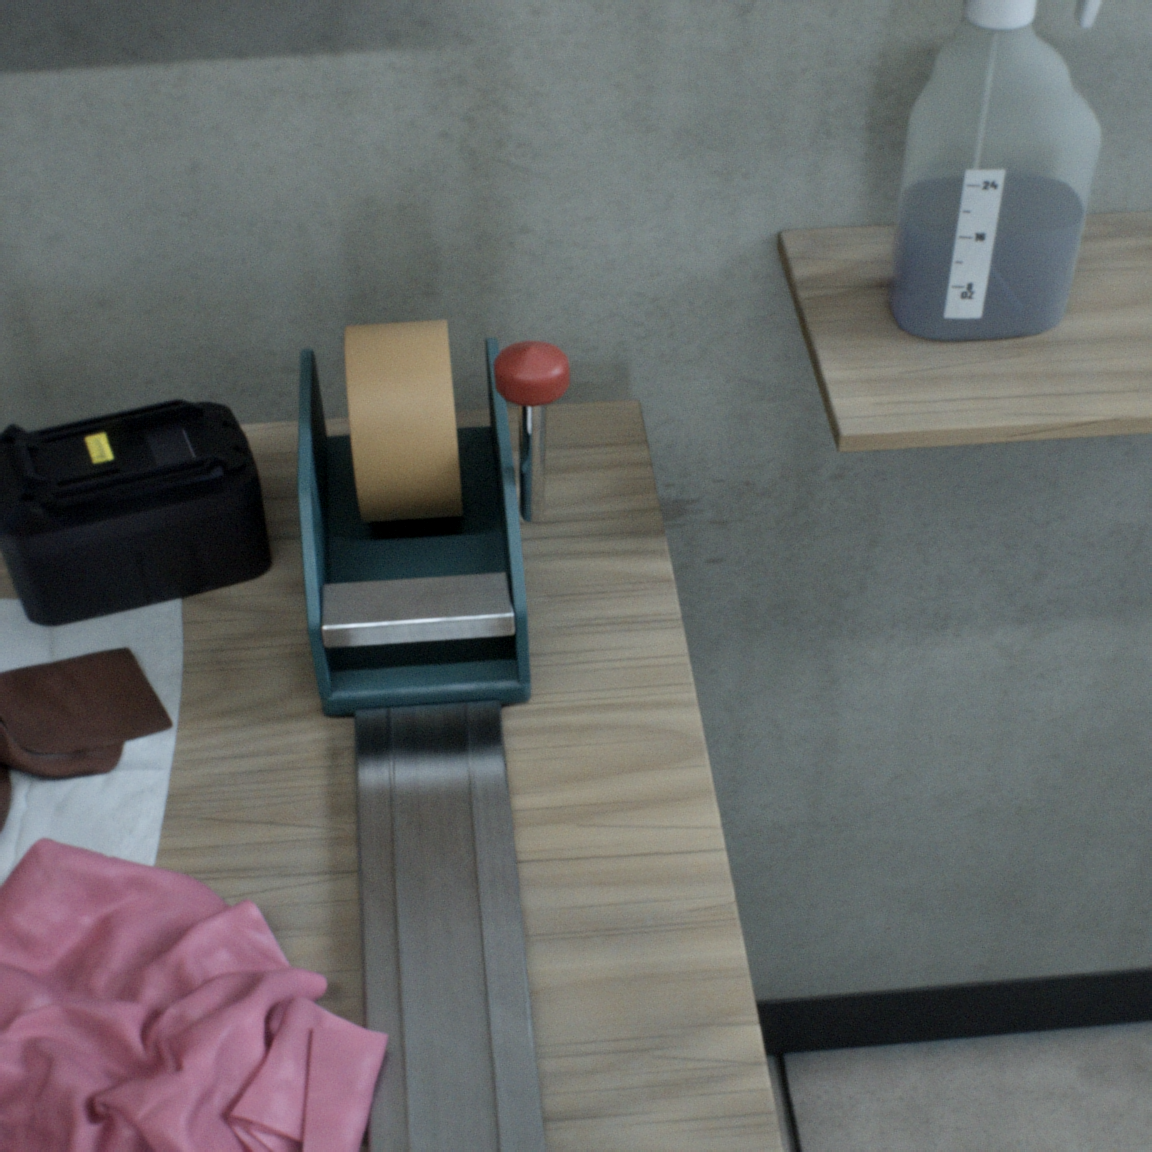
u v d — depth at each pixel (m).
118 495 1.050
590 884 0.961
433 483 1.037
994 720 1.549
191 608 1.094
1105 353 1.096
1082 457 1.344
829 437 1.310
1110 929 1.793
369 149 1.115
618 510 1.147
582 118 1.112
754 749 1.550
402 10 1.052
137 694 1.047
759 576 1.404
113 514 1.043
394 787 0.985
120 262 1.157
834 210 1.174
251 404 1.246
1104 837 1.682
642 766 1.012
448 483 1.038
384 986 0.907
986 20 0.969
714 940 0.937
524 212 1.156
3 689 1.043
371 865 0.955
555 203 1.153
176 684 1.054
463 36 1.067
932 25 1.086
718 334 1.237
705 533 1.367
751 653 1.464
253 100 1.085
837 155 1.145
